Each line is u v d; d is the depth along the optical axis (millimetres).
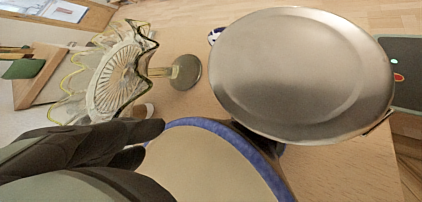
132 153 61
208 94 229
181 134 109
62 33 2499
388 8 815
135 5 2860
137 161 60
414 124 597
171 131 101
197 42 297
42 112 348
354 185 121
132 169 58
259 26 79
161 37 373
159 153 104
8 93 440
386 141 123
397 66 523
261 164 62
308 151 144
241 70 73
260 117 58
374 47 50
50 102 408
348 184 123
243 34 82
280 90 60
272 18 77
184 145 116
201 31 306
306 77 57
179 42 327
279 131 53
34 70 375
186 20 1751
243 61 74
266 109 59
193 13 1744
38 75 374
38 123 302
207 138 132
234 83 71
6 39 2016
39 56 490
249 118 60
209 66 82
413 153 461
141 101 301
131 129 57
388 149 121
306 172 138
